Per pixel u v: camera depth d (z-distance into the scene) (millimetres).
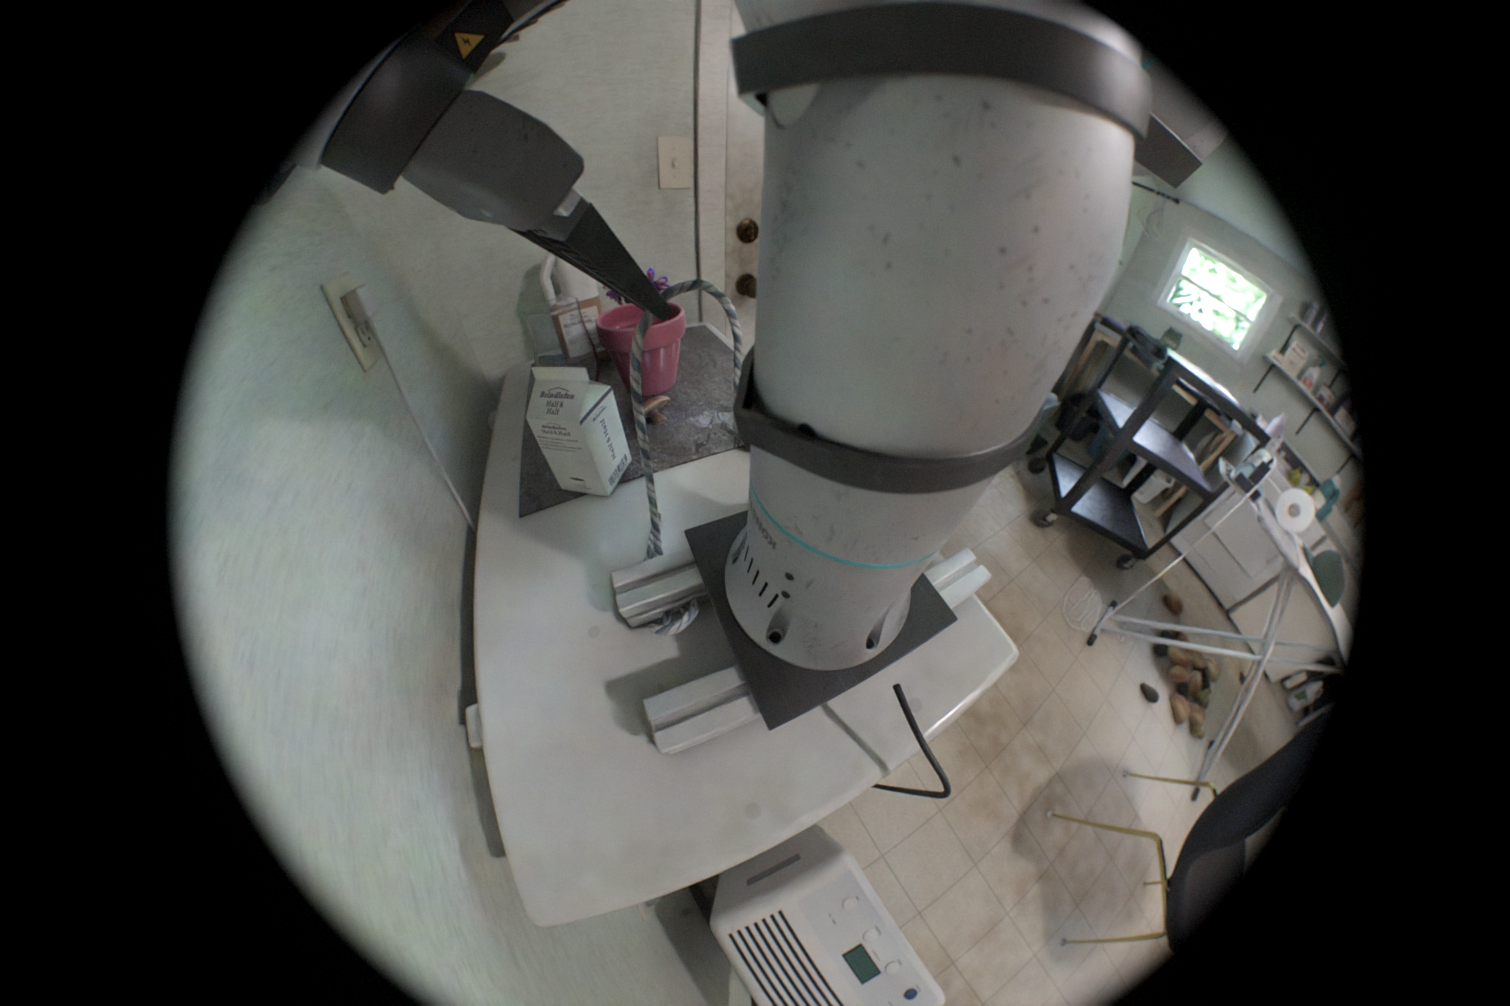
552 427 302
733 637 241
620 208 531
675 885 159
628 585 274
